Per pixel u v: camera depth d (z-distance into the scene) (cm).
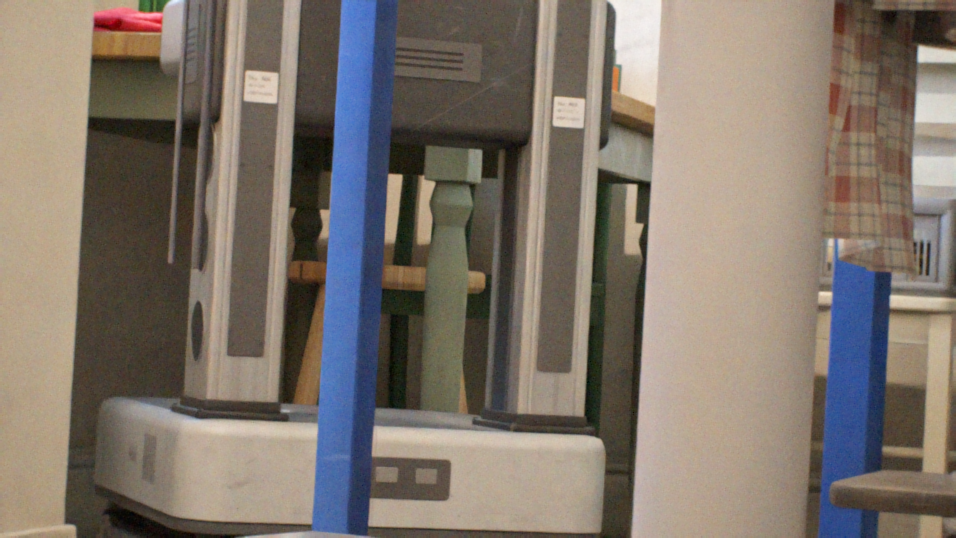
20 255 275.7
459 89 303.4
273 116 295.7
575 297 306.6
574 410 306.7
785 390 77.3
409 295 465.5
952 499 53.4
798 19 77.4
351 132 180.1
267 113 295.5
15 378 276.0
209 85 172.3
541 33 305.3
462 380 399.0
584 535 303.5
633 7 509.2
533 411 305.1
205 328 296.1
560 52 305.7
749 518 76.9
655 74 507.6
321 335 398.2
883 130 112.4
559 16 305.7
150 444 306.6
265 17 295.4
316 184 498.2
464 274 369.0
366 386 180.4
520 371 304.8
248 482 291.3
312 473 293.4
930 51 486.6
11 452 276.0
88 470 436.9
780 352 77.2
